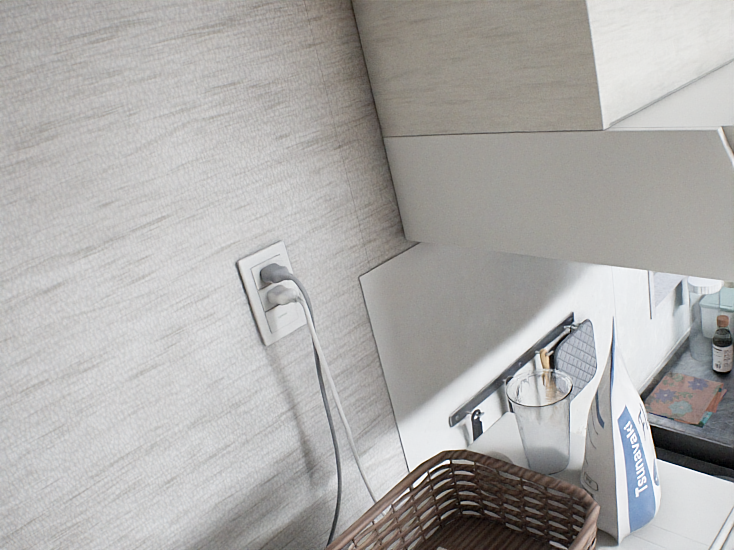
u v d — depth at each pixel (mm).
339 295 891
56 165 613
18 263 600
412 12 766
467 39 726
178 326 730
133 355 696
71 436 656
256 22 746
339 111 849
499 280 1133
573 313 1318
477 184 810
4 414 605
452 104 784
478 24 706
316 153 833
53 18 589
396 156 897
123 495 705
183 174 711
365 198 900
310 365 871
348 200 880
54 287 628
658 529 549
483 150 780
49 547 649
